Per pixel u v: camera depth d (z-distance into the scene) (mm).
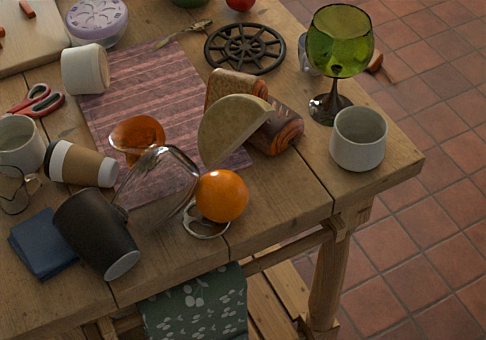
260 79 940
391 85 2331
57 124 1076
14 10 1279
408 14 2608
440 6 2630
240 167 973
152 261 880
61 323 841
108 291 853
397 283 1787
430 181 2019
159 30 1222
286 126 966
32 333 829
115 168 959
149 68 1144
